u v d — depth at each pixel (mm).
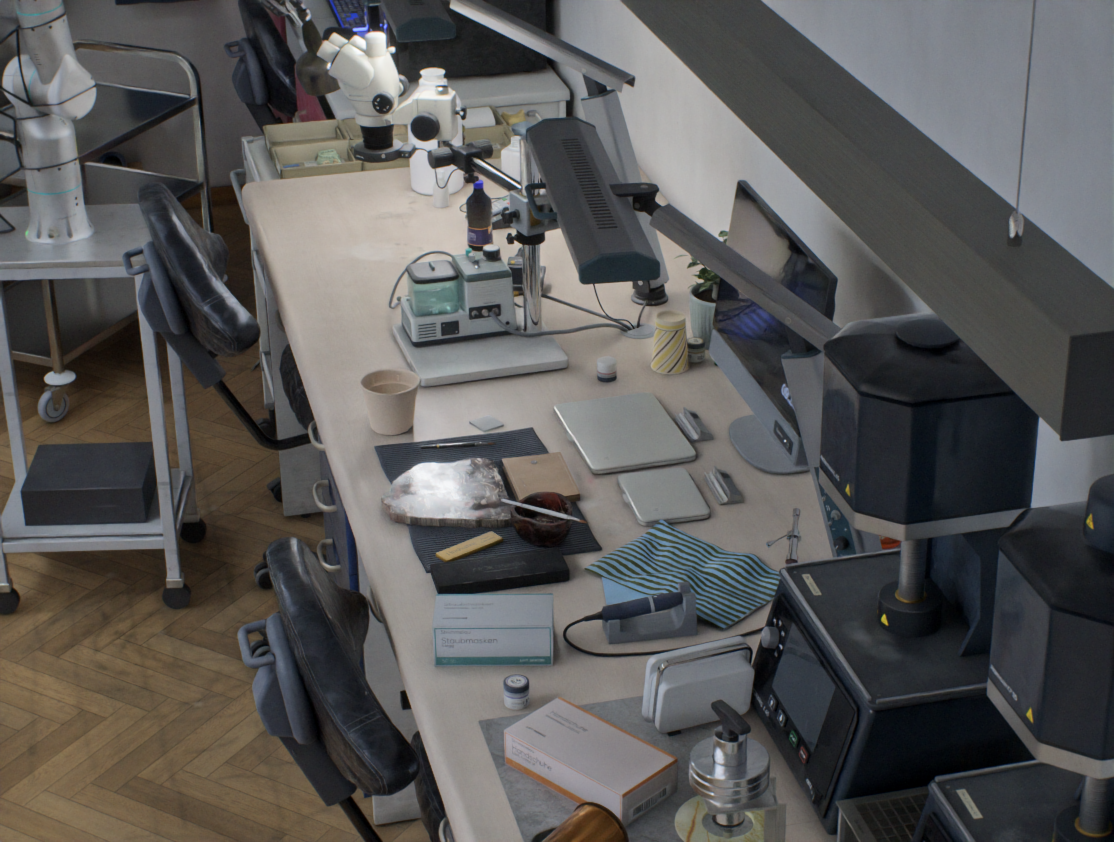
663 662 3243
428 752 3330
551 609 3491
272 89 6726
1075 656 2414
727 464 4092
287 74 6639
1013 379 1729
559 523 3771
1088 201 3159
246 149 5860
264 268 5554
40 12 4852
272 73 6663
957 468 2921
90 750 4937
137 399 6566
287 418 5753
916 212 1884
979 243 1788
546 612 3483
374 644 4470
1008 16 3344
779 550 3801
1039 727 2479
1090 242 3168
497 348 4515
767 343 4014
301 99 6426
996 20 3388
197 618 5439
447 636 3457
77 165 5129
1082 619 2391
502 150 5408
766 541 3830
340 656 3482
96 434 6360
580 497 3984
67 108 4959
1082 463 3282
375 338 4627
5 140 6102
